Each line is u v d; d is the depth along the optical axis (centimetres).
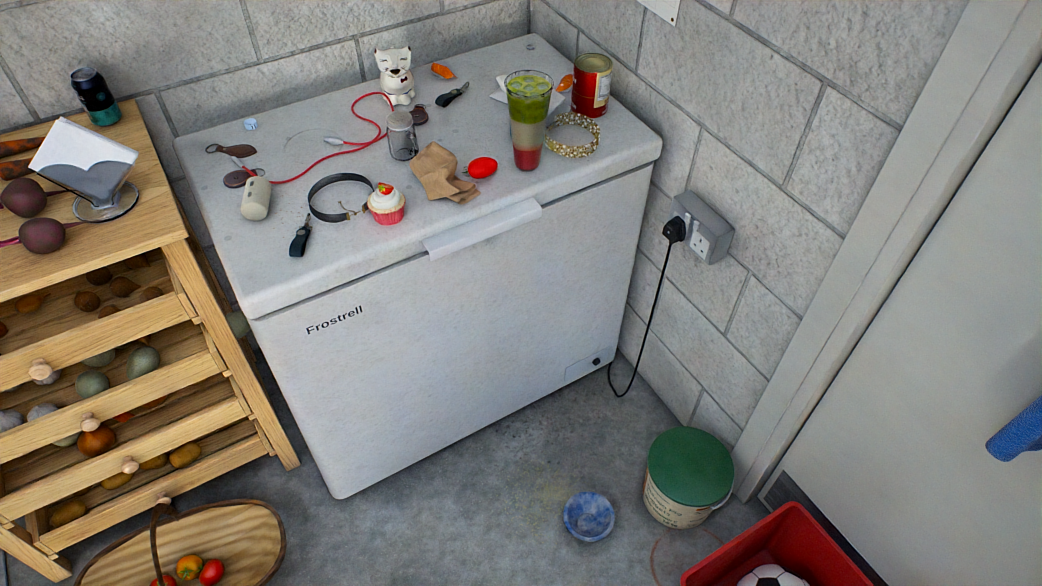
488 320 153.6
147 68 138.0
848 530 151.6
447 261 132.4
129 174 124.2
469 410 177.1
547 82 123.8
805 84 111.1
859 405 133.4
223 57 144.6
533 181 132.5
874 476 137.5
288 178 131.8
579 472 184.5
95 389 135.2
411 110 147.2
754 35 116.7
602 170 138.2
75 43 128.2
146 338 147.3
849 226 114.6
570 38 166.2
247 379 150.5
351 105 148.0
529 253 144.7
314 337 126.9
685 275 163.2
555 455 187.6
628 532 173.9
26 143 127.0
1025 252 93.5
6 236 113.3
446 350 152.8
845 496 147.9
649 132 143.5
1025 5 78.1
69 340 120.0
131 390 135.4
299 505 177.0
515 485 181.7
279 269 116.3
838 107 107.3
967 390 110.4
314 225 123.4
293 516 175.0
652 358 194.0
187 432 152.3
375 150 137.9
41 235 107.6
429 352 149.8
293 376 131.1
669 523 172.6
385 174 133.1
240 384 150.3
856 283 116.1
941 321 109.6
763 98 120.1
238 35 143.2
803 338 133.1
